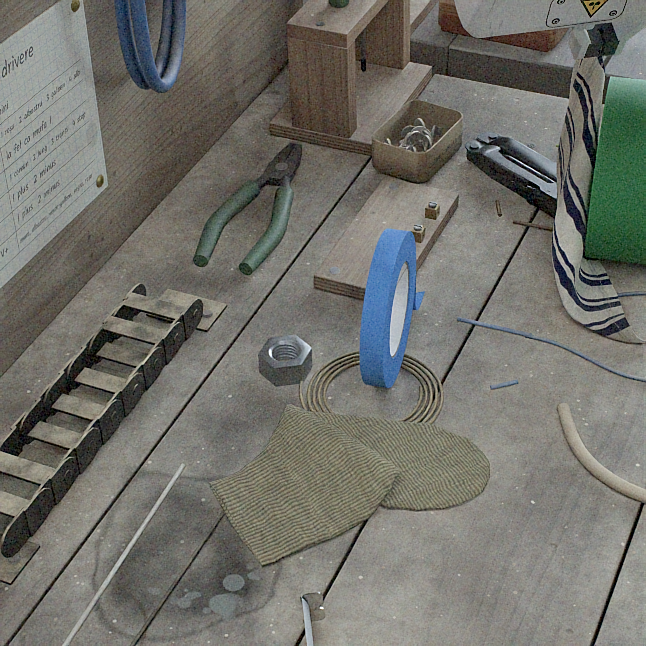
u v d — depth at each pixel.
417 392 0.861
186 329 0.882
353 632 0.720
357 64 1.160
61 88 0.865
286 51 1.177
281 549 0.759
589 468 0.798
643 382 0.861
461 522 0.776
